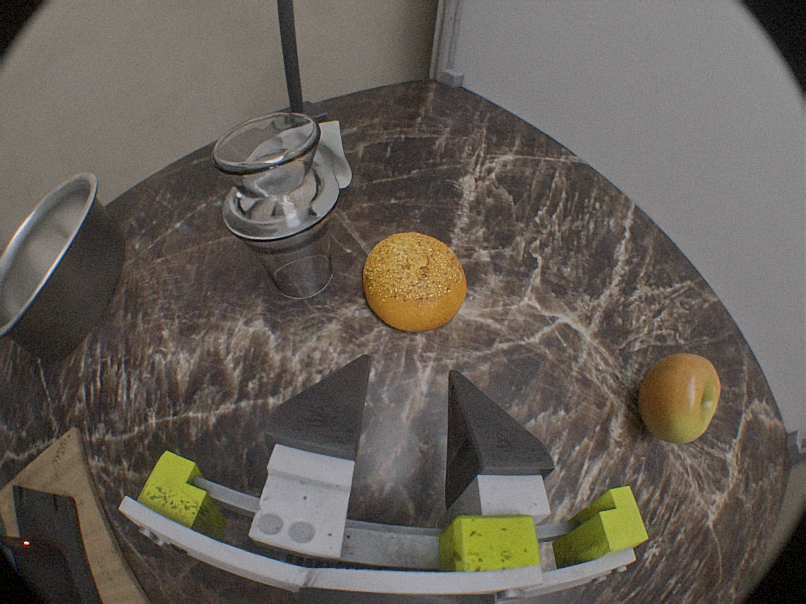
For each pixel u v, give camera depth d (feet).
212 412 0.569
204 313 0.686
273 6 1.076
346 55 1.628
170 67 1.007
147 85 0.989
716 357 0.683
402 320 0.642
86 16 0.402
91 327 0.623
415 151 1.058
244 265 0.764
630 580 0.368
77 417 0.494
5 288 0.457
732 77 0.346
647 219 1.006
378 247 0.692
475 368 0.657
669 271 0.863
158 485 0.208
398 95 1.340
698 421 0.403
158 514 0.169
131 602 0.261
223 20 0.982
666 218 0.940
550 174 1.063
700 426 0.401
